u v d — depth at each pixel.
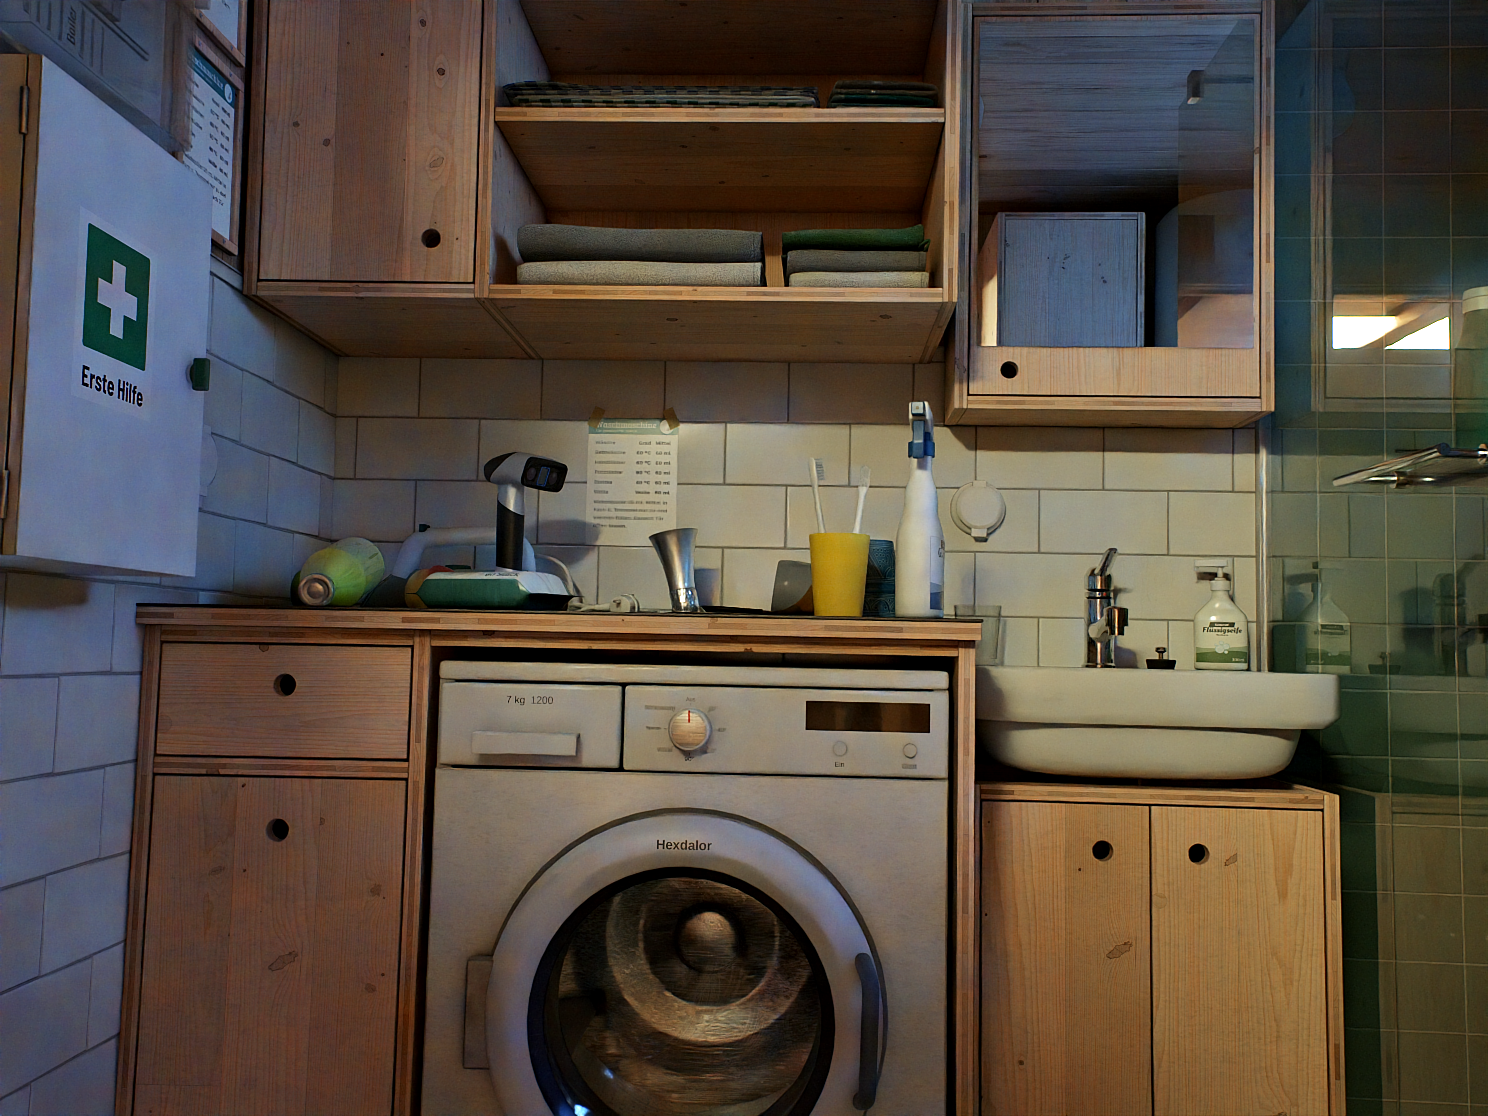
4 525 1.110
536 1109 1.470
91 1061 1.482
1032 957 1.729
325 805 1.544
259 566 1.896
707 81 2.197
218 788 1.551
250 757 1.564
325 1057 1.523
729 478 2.157
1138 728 1.710
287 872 1.541
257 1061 1.527
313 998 1.529
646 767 1.533
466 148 1.822
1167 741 1.710
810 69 2.168
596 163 1.973
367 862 1.537
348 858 1.539
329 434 2.162
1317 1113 1.700
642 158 1.949
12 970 1.331
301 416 2.043
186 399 1.400
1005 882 1.738
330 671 1.555
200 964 1.538
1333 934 1.715
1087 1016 1.721
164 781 1.555
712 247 1.806
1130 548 2.119
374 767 1.545
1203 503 2.119
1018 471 2.136
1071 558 2.122
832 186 2.048
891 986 1.506
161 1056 1.532
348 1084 1.520
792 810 1.525
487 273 1.808
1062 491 2.131
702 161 1.955
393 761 1.545
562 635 1.546
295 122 1.835
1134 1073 1.713
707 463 2.160
